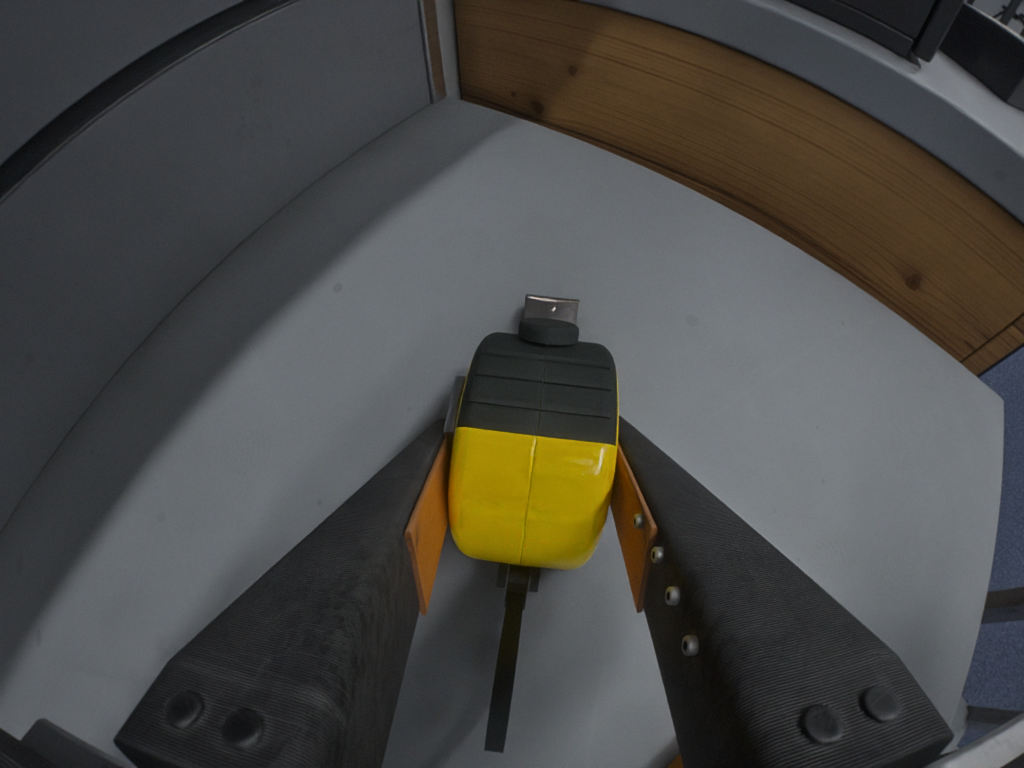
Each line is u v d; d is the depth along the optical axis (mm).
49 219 107
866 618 120
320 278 190
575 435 89
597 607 129
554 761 105
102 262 138
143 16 96
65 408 146
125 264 149
